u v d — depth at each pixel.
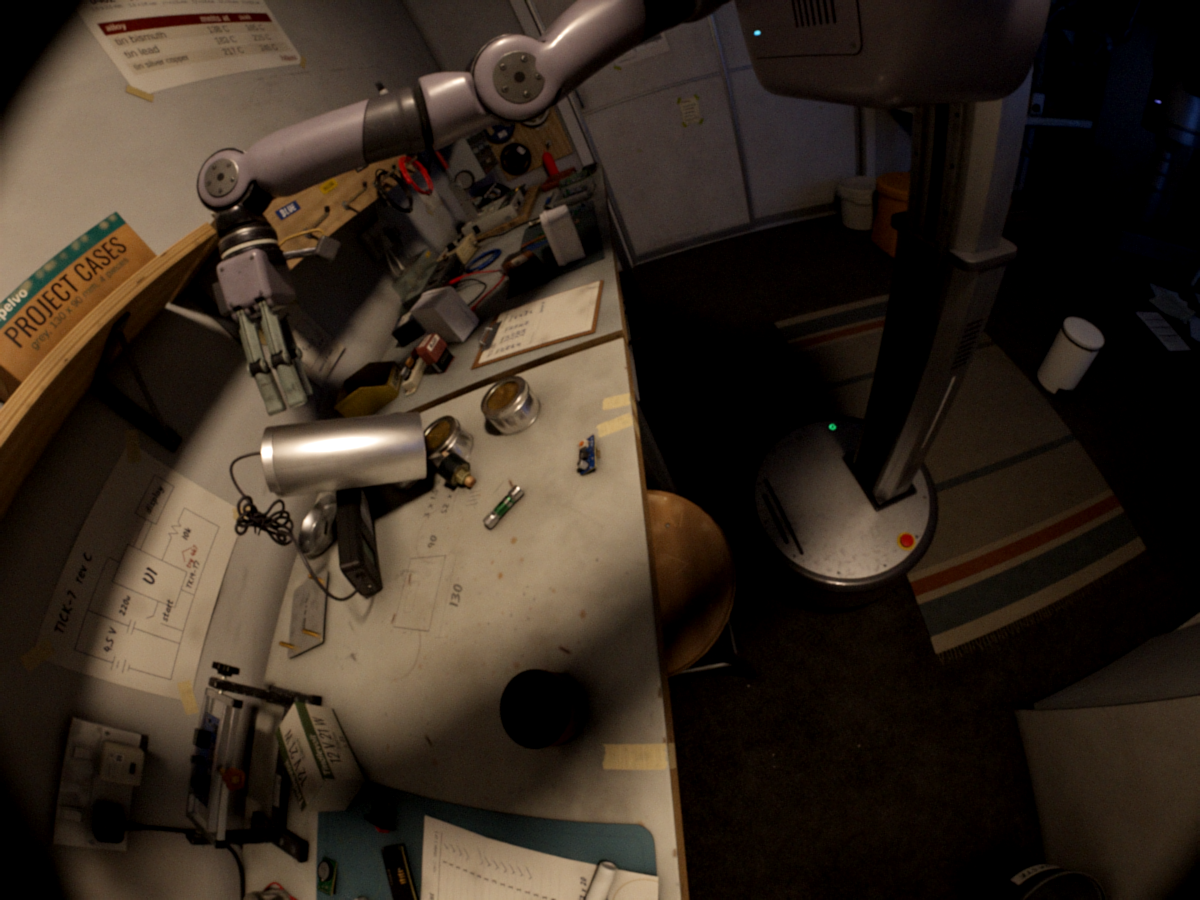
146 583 0.276
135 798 0.160
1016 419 1.003
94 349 0.177
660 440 1.516
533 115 0.307
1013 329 1.185
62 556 0.180
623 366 0.467
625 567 0.320
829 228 2.005
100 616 0.208
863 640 0.887
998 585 0.793
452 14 1.085
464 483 0.437
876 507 0.830
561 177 1.267
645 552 0.322
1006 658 0.689
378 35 0.836
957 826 0.520
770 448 1.036
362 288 0.792
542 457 0.426
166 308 0.340
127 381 0.285
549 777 0.238
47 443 0.171
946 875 0.459
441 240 1.182
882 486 0.789
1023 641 0.687
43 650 0.130
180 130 0.302
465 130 0.299
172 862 0.154
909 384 0.555
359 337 0.768
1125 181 1.063
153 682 0.245
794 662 0.927
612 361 0.480
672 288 2.109
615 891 0.175
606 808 0.215
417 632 0.351
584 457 0.391
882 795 0.648
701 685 0.979
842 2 0.139
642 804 0.210
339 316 0.713
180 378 0.367
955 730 0.659
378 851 0.222
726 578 0.534
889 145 1.653
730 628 0.851
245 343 0.268
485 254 0.941
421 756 0.273
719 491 1.305
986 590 0.803
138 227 0.276
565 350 0.538
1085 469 0.803
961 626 0.788
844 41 0.164
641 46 1.336
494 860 0.204
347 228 0.749
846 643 0.901
